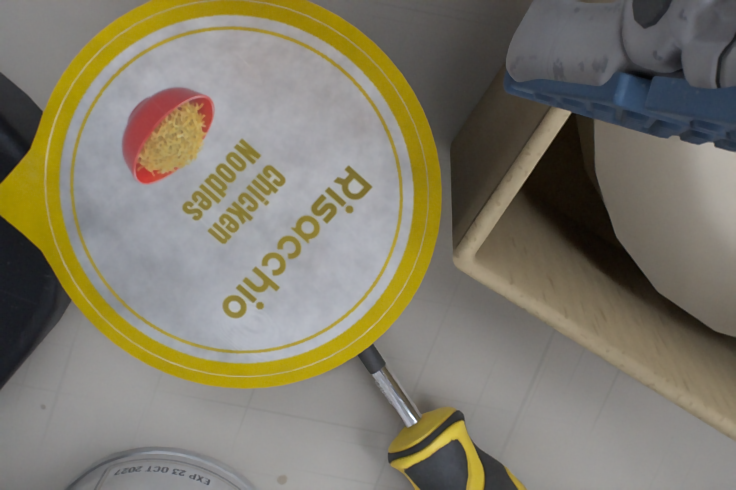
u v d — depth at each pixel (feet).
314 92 0.940
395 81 0.935
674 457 1.374
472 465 1.305
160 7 0.930
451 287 1.336
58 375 1.384
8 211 0.976
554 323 0.928
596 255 1.199
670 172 1.001
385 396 1.323
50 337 1.373
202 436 1.395
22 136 1.197
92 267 0.984
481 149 1.075
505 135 0.999
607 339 0.937
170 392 1.383
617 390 1.357
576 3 0.519
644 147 1.008
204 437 1.395
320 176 0.957
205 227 0.972
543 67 0.517
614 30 0.469
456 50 1.272
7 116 1.198
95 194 0.969
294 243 0.971
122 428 1.397
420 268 0.972
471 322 1.345
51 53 1.293
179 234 0.974
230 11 0.928
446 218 1.317
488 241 0.993
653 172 1.010
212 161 0.958
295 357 0.996
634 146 1.013
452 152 1.240
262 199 0.964
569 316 0.932
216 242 0.974
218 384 1.005
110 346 1.373
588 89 0.479
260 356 0.997
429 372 1.362
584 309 0.979
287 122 0.947
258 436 1.391
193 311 0.990
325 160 0.953
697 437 1.366
